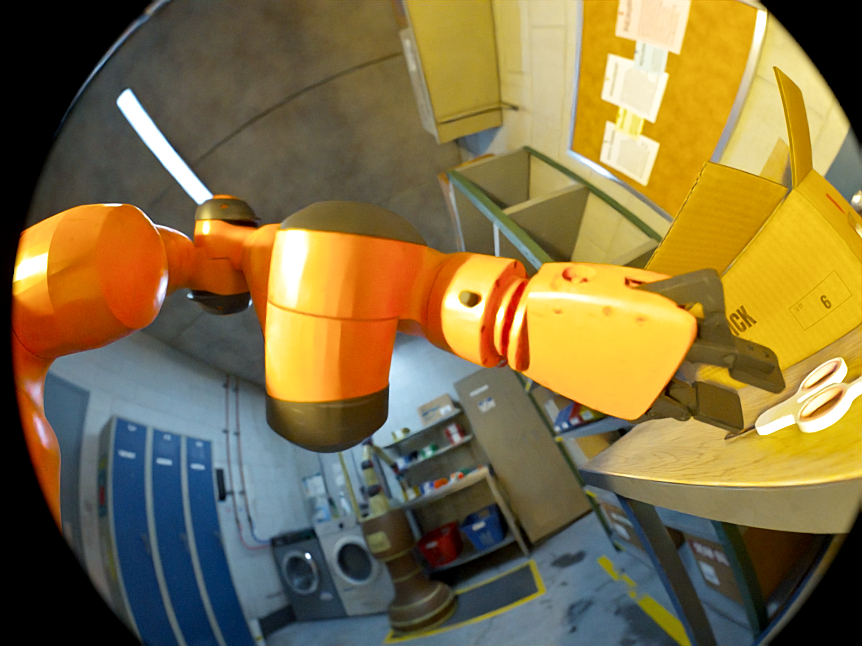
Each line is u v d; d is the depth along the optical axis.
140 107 0.469
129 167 0.659
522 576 1.330
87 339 0.065
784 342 0.118
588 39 0.437
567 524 1.814
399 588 1.253
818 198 0.063
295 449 3.009
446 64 0.779
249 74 0.775
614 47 0.395
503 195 1.227
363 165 1.596
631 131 0.544
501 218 0.799
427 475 2.636
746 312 0.152
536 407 1.602
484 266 0.167
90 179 0.471
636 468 0.222
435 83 0.838
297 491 2.658
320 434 0.136
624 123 0.547
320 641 0.970
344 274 0.125
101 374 0.891
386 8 0.793
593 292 0.121
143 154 0.682
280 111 1.043
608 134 0.625
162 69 0.423
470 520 2.236
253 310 2.073
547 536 1.798
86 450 0.554
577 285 0.128
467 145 1.637
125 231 0.076
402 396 3.155
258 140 1.105
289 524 2.199
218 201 0.279
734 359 0.089
